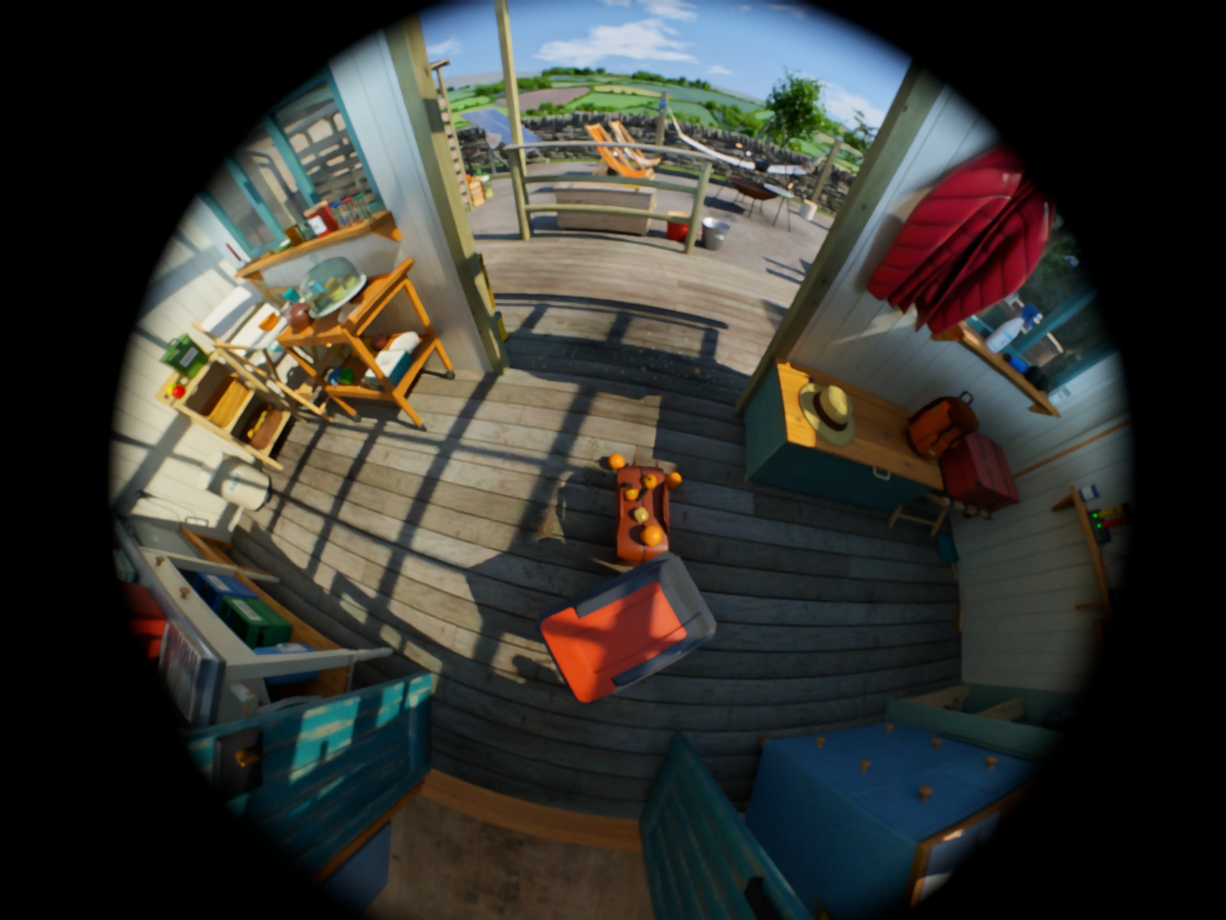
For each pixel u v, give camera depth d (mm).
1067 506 576
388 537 1179
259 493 1096
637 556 1011
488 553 1199
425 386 1532
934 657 1033
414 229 754
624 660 636
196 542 674
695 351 1727
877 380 1051
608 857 677
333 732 417
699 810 516
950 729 573
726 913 219
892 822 275
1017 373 572
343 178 1582
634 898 576
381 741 578
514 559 1199
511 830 704
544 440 1424
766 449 1164
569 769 861
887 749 603
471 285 1018
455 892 506
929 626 1110
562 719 952
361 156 451
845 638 1108
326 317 805
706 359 1706
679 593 748
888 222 490
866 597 1188
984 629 926
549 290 1926
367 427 1406
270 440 1149
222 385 840
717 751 912
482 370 1571
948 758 425
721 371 1676
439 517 1241
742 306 1995
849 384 1119
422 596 1095
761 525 1319
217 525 918
